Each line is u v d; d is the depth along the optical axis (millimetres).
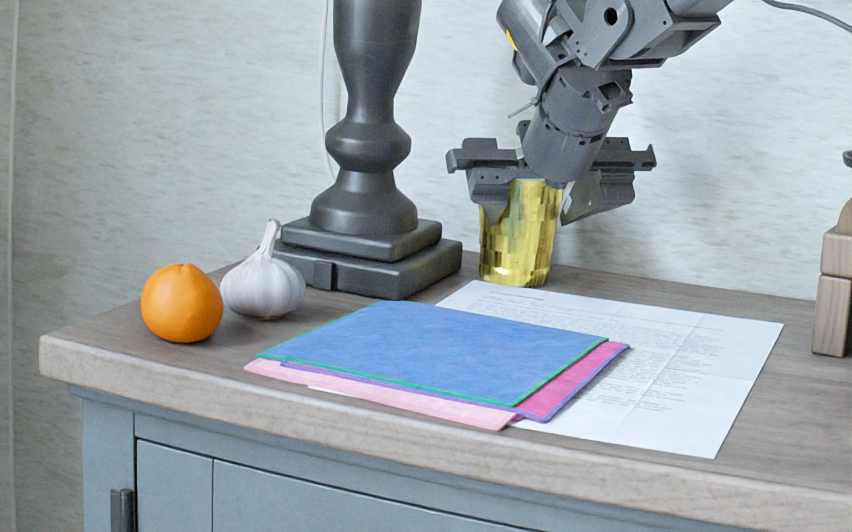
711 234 1280
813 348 1060
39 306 1467
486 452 835
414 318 1034
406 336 987
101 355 903
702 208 1281
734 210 1274
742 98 1269
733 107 1272
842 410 933
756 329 1116
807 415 919
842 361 1047
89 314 1451
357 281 1109
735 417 905
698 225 1283
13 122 1436
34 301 1469
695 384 965
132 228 1432
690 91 1281
